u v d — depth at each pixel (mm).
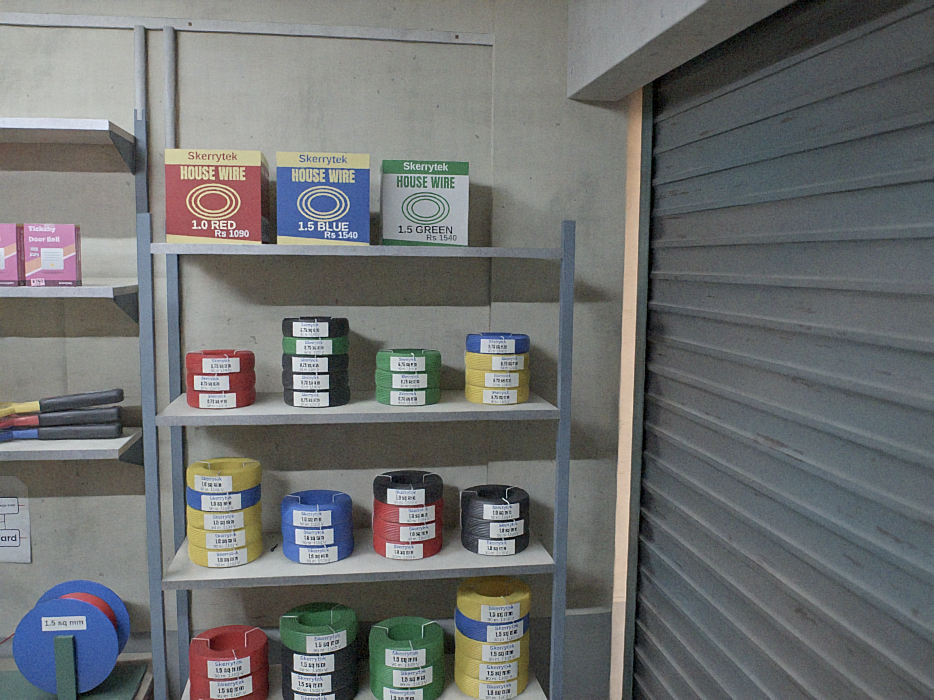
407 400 1789
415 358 1782
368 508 2040
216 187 1637
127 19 1820
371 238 1972
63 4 1807
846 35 1208
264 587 2020
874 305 1169
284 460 1995
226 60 1876
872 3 1161
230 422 1668
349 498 1867
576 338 2048
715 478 1674
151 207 1884
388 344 2005
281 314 1957
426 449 2048
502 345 1809
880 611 1152
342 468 2019
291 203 1667
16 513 1905
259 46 1884
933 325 1050
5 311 1856
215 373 1722
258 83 1893
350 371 1997
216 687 1774
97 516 1937
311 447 2002
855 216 1211
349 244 1693
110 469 1931
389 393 1799
